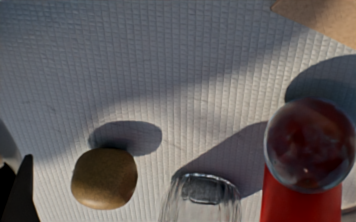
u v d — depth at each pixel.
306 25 0.363
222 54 0.398
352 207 0.534
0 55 0.429
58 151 0.522
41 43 0.413
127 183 0.479
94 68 0.427
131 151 0.506
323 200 0.427
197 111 0.450
